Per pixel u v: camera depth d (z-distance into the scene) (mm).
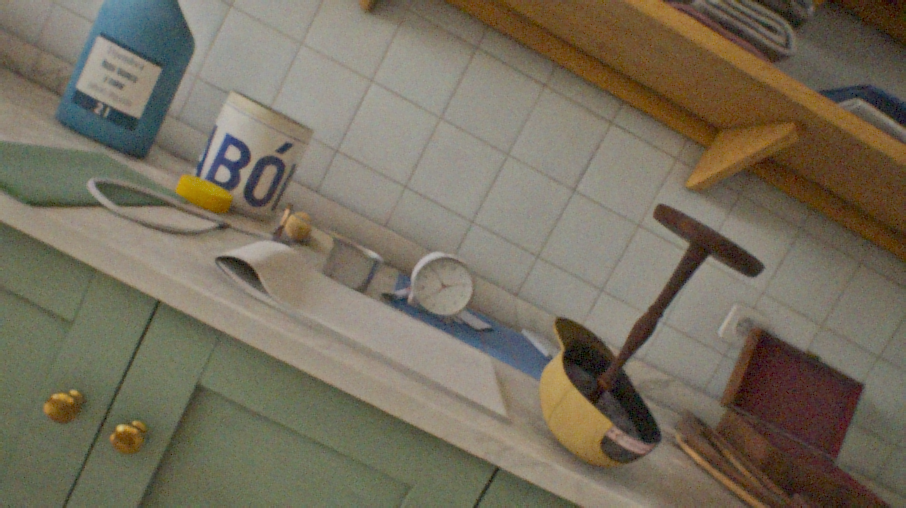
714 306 1259
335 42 1167
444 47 1173
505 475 667
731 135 1125
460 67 1179
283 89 1179
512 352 1027
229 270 654
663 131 1204
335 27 1163
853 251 1247
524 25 1148
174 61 956
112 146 957
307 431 656
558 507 674
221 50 1165
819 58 1196
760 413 1203
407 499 669
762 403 1205
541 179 1214
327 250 1019
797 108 884
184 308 607
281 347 614
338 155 1199
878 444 1313
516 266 1239
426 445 661
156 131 992
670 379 1260
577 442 660
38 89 1104
